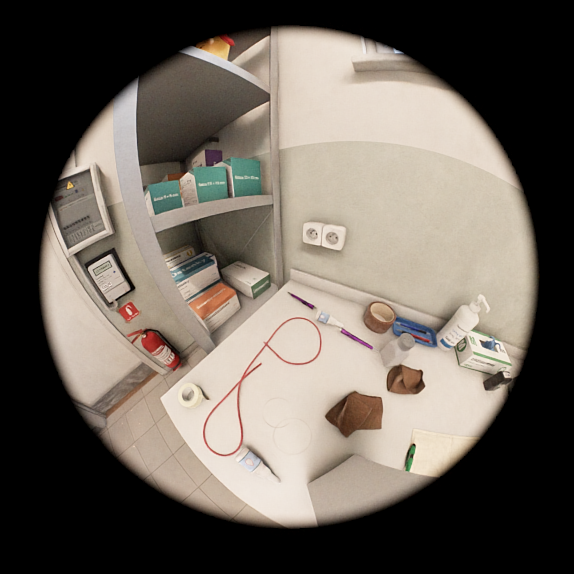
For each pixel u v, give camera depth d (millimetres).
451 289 247
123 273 502
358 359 287
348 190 315
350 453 117
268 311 437
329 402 210
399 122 147
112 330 446
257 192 375
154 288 716
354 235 370
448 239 212
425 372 212
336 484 58
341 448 129
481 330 192
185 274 392
